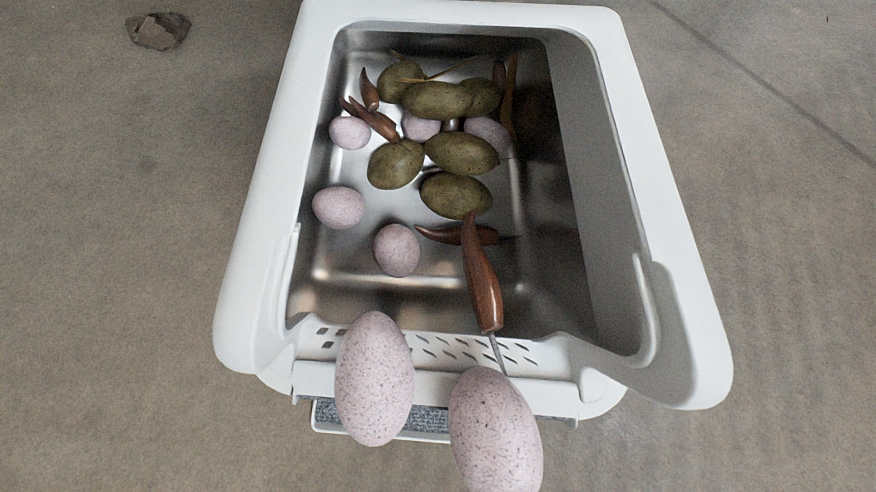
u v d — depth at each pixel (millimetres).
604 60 199
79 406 284
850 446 269
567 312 265
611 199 219
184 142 400
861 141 395
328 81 375
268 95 431
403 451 270
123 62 457
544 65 349
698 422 277
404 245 298
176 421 279
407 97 338
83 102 427
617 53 202
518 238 343
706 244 342
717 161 384
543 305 292
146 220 357
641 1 505
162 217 358
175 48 468
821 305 316
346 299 299
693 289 142
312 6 224
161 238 348
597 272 227
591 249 236
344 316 273
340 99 405
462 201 302
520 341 217
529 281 321
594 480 261
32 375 295
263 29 484
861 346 300
